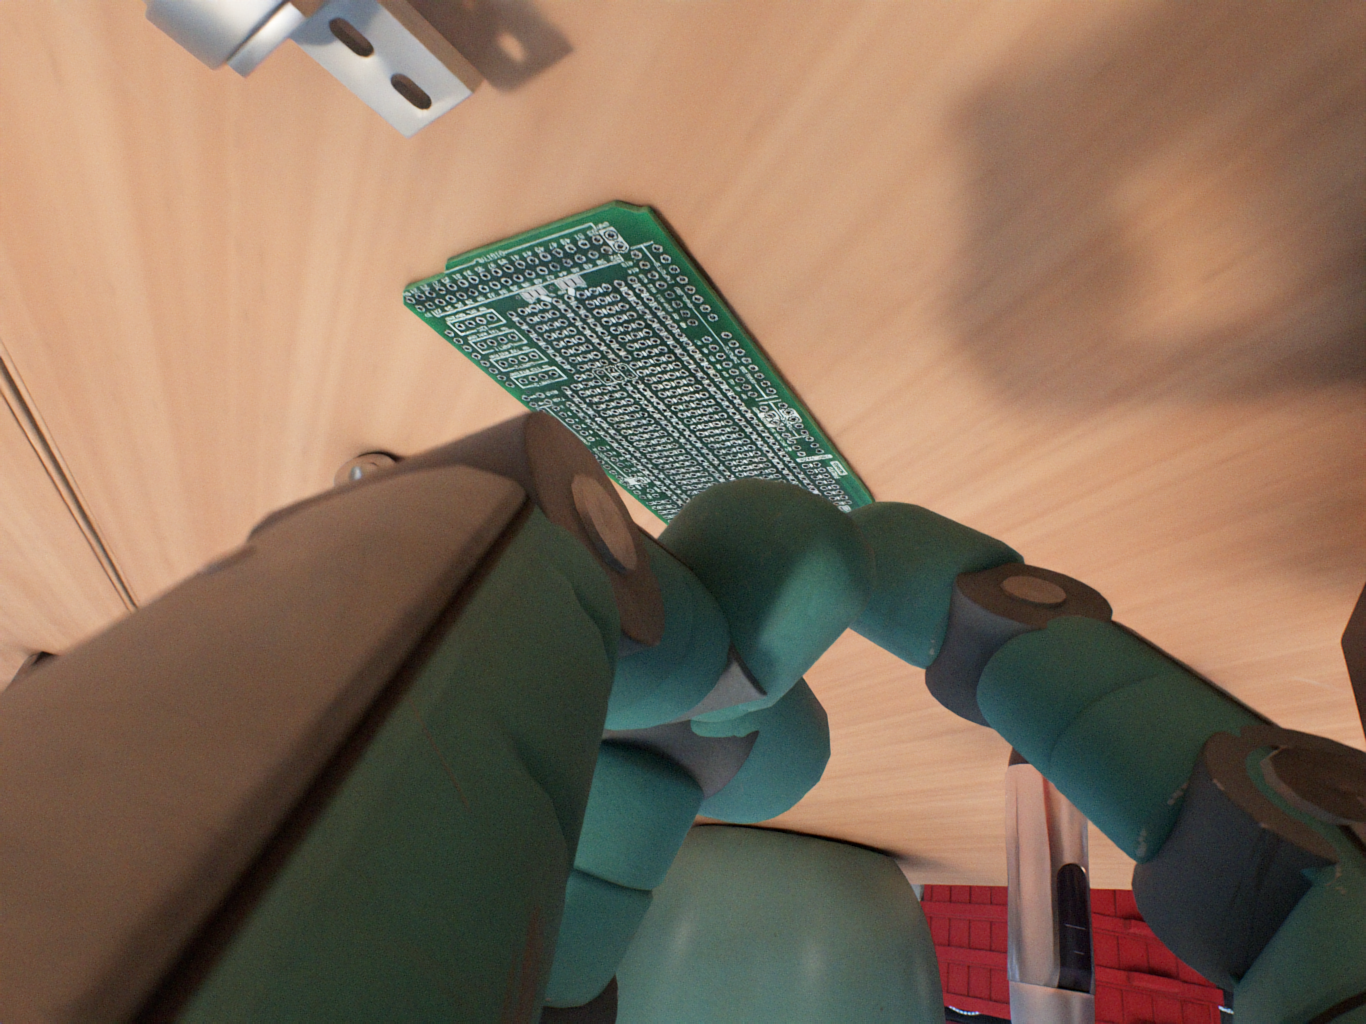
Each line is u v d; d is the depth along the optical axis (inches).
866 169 4.46
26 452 9.81
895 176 4.47
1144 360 5.40
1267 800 2.41
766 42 3.92
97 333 7.20
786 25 3.84
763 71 4.06
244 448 8.74
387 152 4.89
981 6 3.62
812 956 24.22
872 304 5.36
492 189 5.02
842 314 5.49
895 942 25.42
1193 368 5.39
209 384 7.67
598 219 4.99
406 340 6.55
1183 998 66.21
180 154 5.17
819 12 3.76
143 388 7.94
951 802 19.35
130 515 11.14
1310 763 2.53
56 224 5.97
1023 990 11.15
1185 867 2.57
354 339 6.65
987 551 3.83
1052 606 3.50
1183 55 3.66
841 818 24.00
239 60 3.31
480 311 5.95
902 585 3.85
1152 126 3.98
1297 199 4.19
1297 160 4.00
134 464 9.60
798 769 3.39
